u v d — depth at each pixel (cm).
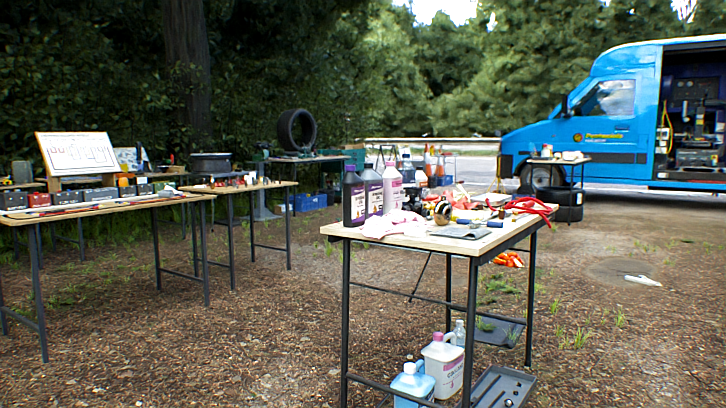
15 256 444.4
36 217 228.1
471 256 146.1
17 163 403.6
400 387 174.4
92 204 274.3
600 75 735.0
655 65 693.4
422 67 4516.3
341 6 1085.4
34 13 641.2
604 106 3188.2
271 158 705.5
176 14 634.7
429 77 4594.7
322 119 1007.8
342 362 180.4
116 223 562.0
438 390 201.9
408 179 199.1
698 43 661.2
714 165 686.4
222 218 660.1
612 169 738.3
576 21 3102.5
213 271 400.2
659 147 721.7
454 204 200.7
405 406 174.4
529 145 809.1
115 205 269.4
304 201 711.6
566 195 602.4
